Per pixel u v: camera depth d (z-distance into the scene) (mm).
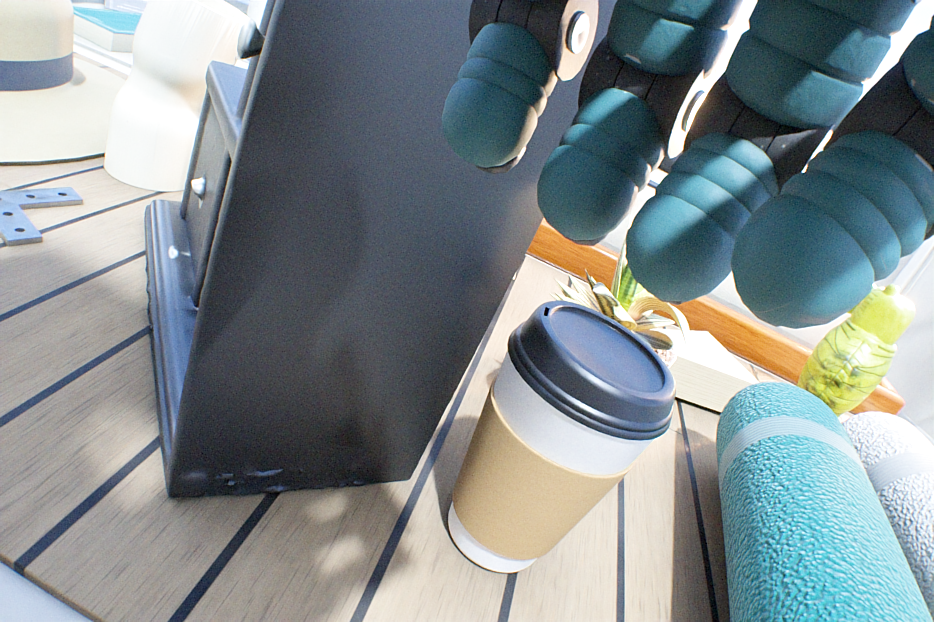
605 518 292
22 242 290
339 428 221
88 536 179
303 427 212
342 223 170
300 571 203
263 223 158
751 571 220
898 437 340
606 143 75
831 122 59
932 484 300
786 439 279
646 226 66
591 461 192
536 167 189
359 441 231
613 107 75
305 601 193
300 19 131
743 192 62
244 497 220
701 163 64
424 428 245
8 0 367
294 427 210
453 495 240
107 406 228
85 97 463
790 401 314
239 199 151
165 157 391
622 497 312
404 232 182
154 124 376
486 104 77
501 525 215
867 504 238
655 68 72
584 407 183
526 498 205
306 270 174
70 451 203
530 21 76
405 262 189
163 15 344
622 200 76
